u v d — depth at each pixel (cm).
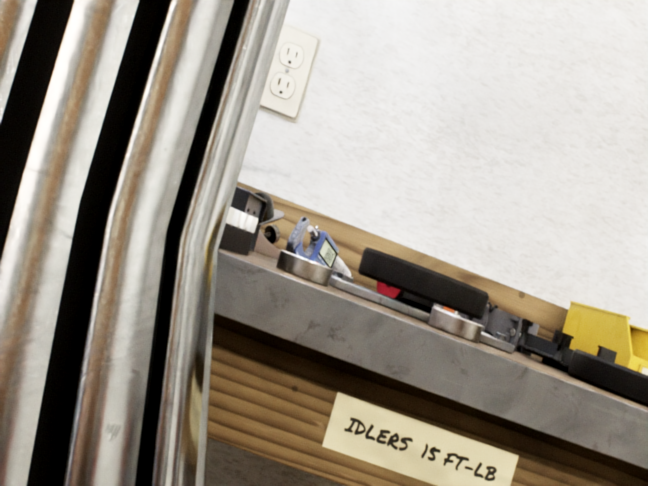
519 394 73.8
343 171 134.3
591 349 124.8
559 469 78.4
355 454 76.0
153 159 33.8
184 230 35.6
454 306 87.0
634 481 79.3
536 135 137.9
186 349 35.4
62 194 32.8
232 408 74.7
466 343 73.6
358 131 134.5
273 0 36.4
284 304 71.2
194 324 35.9
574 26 138.3
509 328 110.6
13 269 31.8
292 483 134.5
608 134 139.4
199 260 36.1
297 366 75.3
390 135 135.1
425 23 135.3
